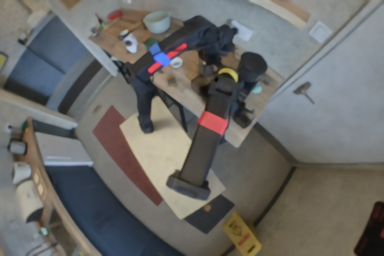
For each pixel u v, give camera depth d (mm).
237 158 1511
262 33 502
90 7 675
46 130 1009
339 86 362
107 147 1581
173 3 633
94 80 1820
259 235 1092
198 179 213
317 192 810
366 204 292
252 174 1468
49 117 1095
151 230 1374
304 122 780
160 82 725
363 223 245
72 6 512
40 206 547
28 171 597
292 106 777
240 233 1051
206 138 227
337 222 438
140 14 899
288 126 984
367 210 264
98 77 1826
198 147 224
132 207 1436
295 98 698
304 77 522
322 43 296
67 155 1104
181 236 1354
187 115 1623
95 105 1719
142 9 833
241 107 389
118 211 1189
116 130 1619
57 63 1602
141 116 476
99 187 1261
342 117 448
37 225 495
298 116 794
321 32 257
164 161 656
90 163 1453
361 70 209
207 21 222
